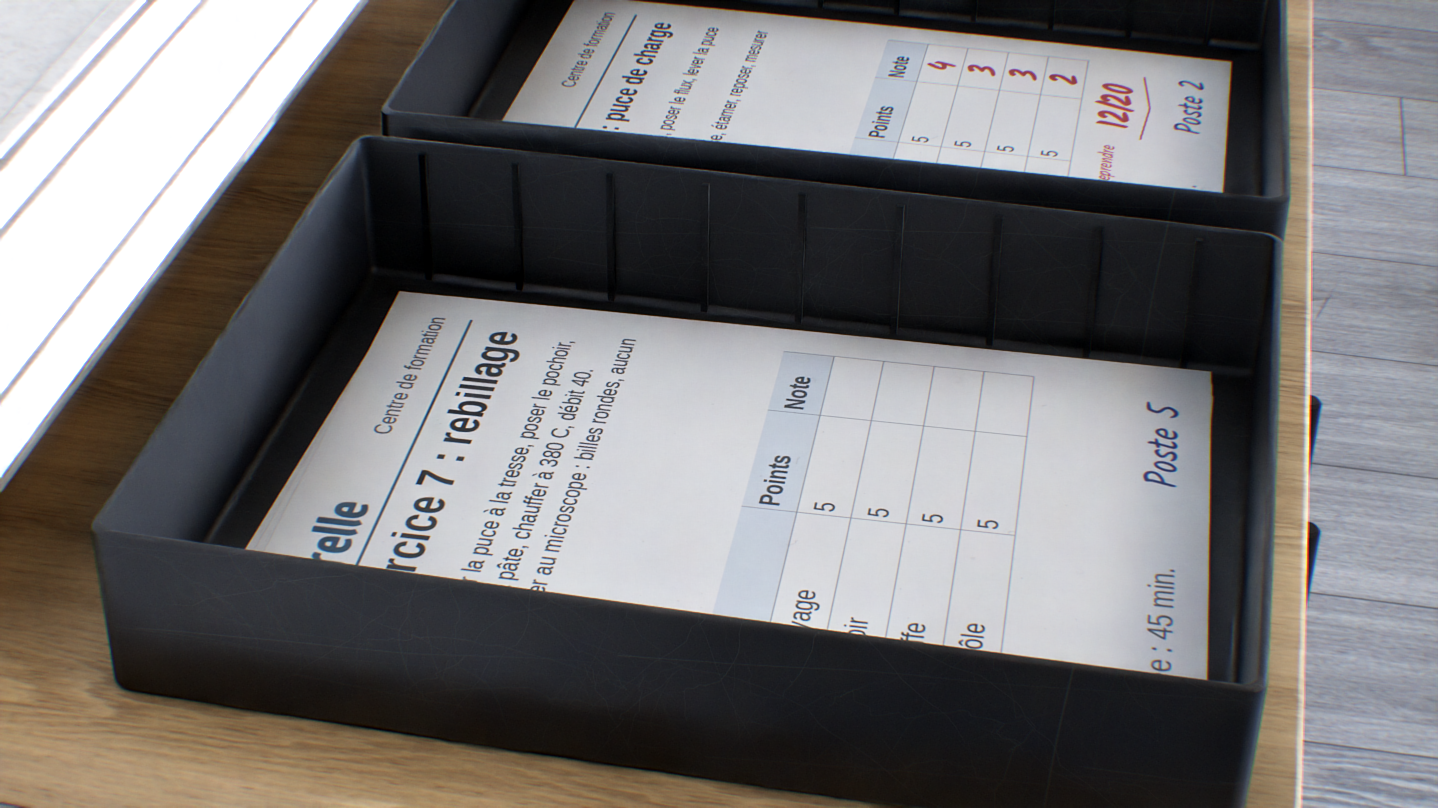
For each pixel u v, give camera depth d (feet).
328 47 3.292
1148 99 3.538
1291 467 2.822
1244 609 2.557
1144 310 2.944
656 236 3.026
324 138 3.451
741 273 3.030
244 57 2.984
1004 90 3.554
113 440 2.847
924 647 2.246
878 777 2.338
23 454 2.520
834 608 2.575
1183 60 3.643
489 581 2.607
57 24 2.611
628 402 2.883
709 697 2.327
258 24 3.016
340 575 2.339
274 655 2.412
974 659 2.240
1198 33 3.697
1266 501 2.433
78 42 2.573
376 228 3.102
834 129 3.450
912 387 2.914
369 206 3.085
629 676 2.333
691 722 2.348
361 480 2.753
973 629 2.548
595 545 2.660
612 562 2.636
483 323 3.021
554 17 3.752
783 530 2.684
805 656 2.277
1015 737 2.279
